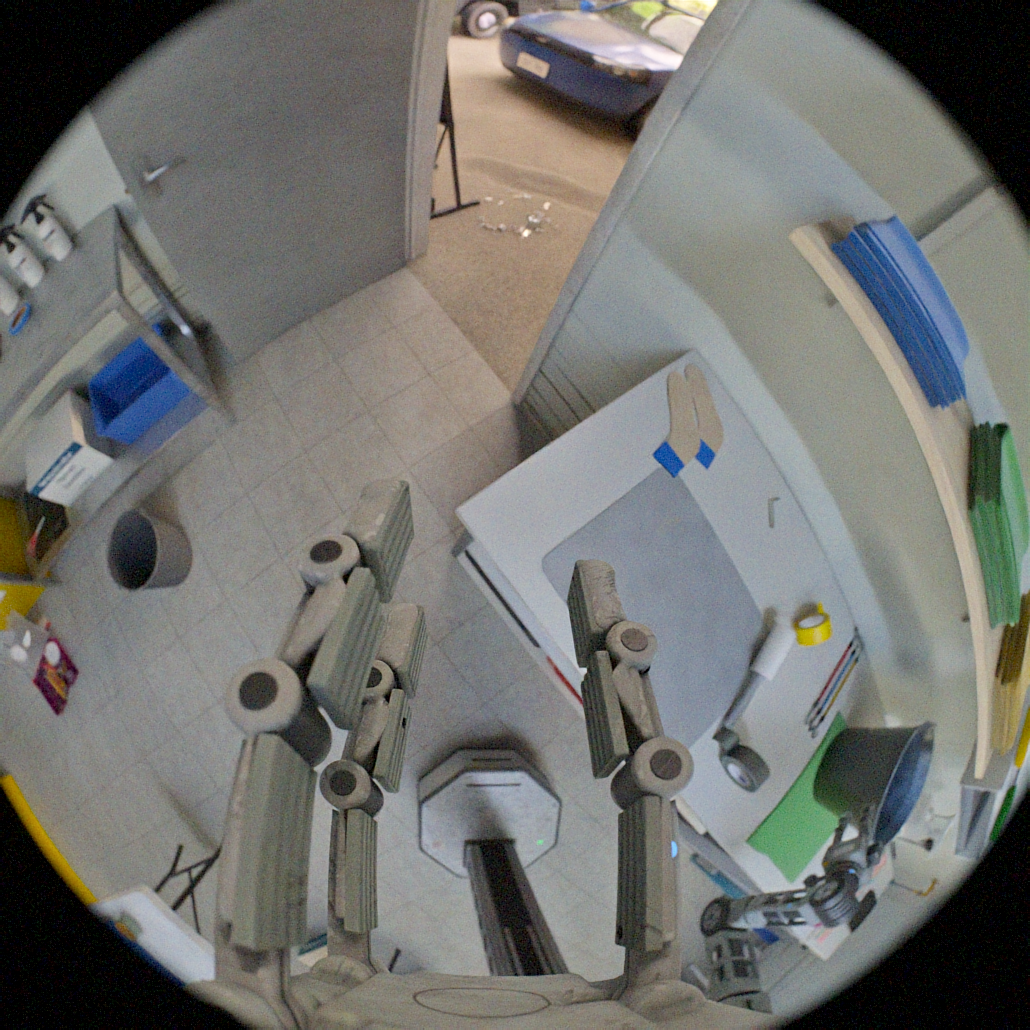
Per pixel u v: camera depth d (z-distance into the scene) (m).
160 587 1.068
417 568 1.425
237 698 0.050
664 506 0.663
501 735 1.359
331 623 0.068
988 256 0.171
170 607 1.164
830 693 0.675
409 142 1.025
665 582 0.636
